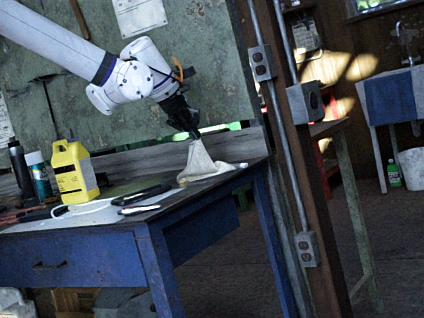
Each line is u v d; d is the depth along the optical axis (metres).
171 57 2.056
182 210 1.597
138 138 2.227
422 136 4.784
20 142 2.616
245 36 5.454
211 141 2.019
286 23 5.202
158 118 2.151
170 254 1.623
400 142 4.894
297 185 1.870
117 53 2.186
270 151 1.921
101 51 1.475
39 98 2.480
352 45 4.925
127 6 2.106
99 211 1.672
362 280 2.488
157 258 1.484
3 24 1.373
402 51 4.714
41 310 3.787
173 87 1.698
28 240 1.767
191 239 1.704
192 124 1.790
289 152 1.858
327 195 4.733
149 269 1.503
